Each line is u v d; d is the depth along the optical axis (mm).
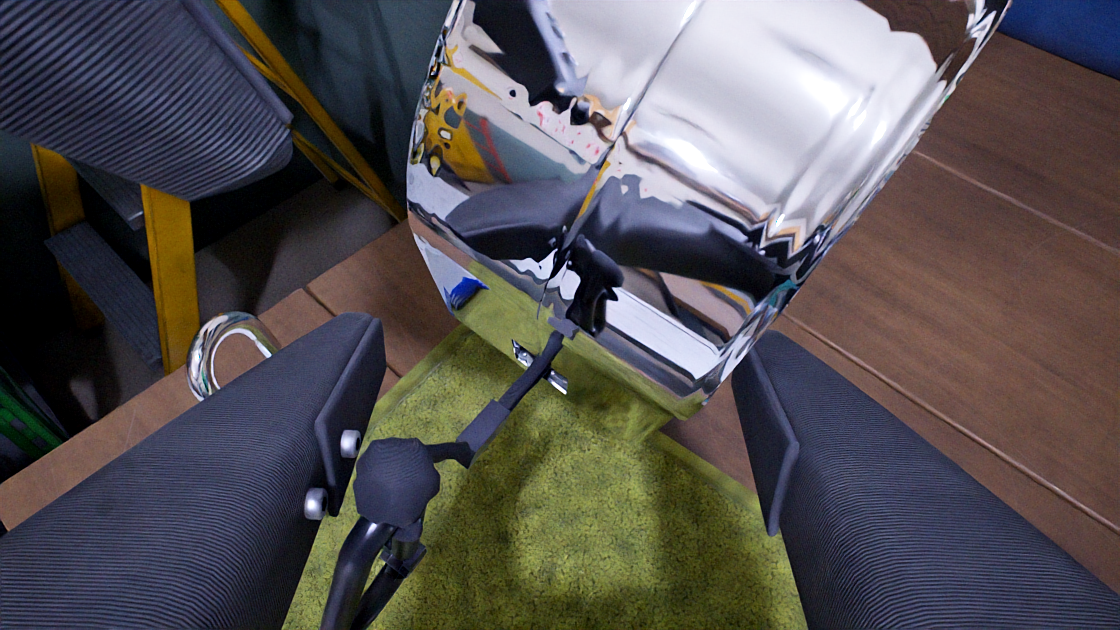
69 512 62
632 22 68
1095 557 319
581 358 96
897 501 67
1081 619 55
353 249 1598
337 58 1391
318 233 1625
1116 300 402
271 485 68
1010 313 397
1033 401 364
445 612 299
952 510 66
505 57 73
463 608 300
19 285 1352
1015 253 422
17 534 60
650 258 74
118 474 66
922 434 353
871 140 64
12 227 1286
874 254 421
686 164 69
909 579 59
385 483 74
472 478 334
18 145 1219
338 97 1491
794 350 93
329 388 83
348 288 405
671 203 71
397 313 395
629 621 297
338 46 1359
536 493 330
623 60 69
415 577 307
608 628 296
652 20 68
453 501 327
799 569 74
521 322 101
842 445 74
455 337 380
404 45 1190
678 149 69
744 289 71
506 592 304
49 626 51
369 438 346
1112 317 395
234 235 1620
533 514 324
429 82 77
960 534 63
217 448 70
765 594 304
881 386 369
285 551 69
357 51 1317
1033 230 433
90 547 58
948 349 383
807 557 72
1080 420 358
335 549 314
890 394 366
